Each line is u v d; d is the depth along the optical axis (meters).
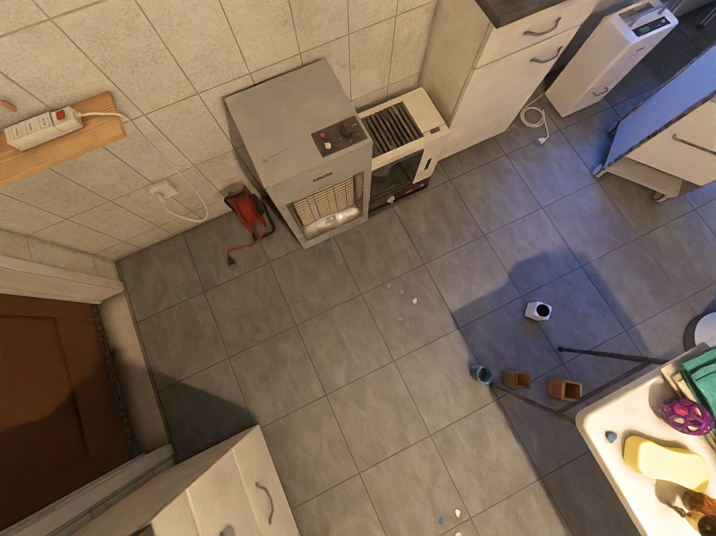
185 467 1.112
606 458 0.734
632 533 1.320
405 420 1.439
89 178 1.098
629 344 1.503
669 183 1.573
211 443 1.429
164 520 0.670
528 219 1.663
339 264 1.621
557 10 0.958
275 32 0.922
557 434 1.415
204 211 1.592
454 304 1.562
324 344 1.525
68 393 1.247
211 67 0.932
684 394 0.736
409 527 1.338
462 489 1.369
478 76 1.089
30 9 0.650
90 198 1.182
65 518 0.898
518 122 1.806
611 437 0.735
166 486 0.926
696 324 1.501
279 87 1.001
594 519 1.334
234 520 0.891
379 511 1.354
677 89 1.337
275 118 0.973
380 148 1.243
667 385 0.769
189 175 1.307
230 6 0.809
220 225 1.683
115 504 1.054
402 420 1.439
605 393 1.453
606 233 1.638
